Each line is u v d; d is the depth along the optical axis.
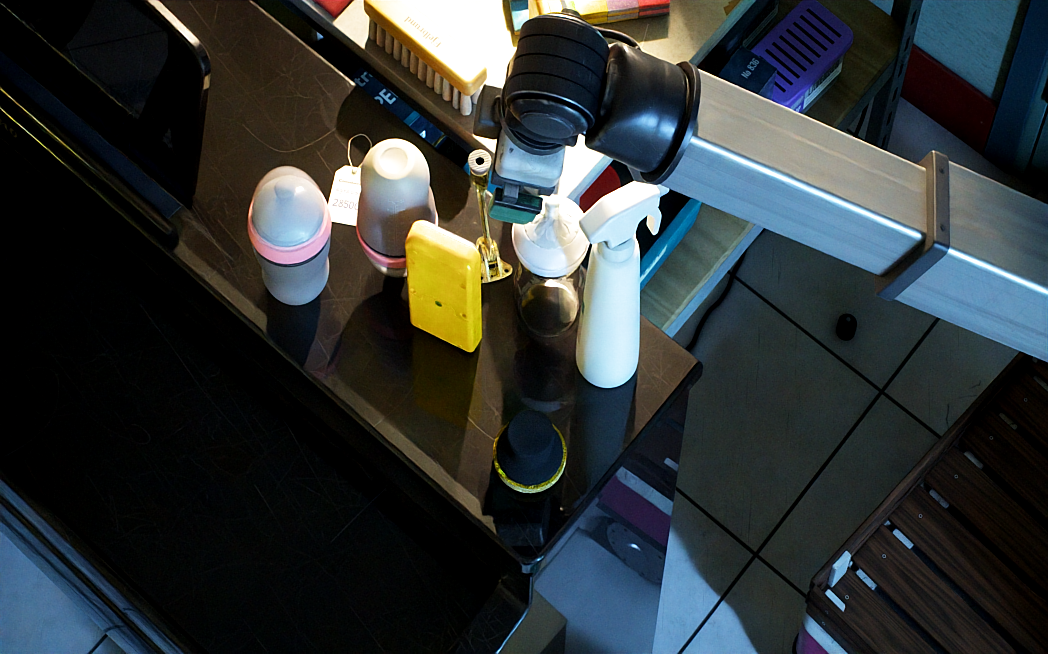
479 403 1.997
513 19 2.179
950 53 3.198
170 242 2.073
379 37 2.160
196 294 2.118
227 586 2.065
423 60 2.117
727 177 1.701
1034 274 1.772
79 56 2.100
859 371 3.102
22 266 2.214
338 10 2.188
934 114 3.300
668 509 2.223
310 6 2.194
